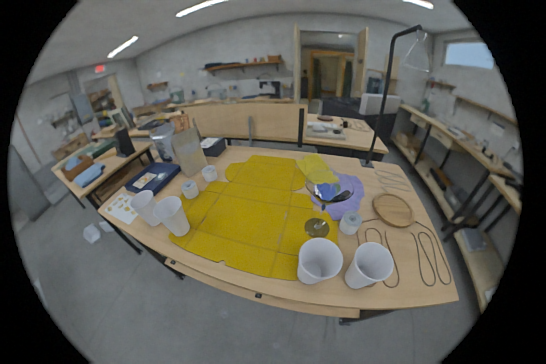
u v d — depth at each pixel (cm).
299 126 93.2
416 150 203.8
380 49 195.9
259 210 52.8
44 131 147.5
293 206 53.7
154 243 42.1
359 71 210.0
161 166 79.7
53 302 51.3
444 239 102.6
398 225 40.9
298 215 50.1
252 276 35.3
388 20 156.0
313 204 54.0
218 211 53.0
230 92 330.7
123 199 58.8
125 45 191.9
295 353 62.8
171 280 102.8
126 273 101.0
